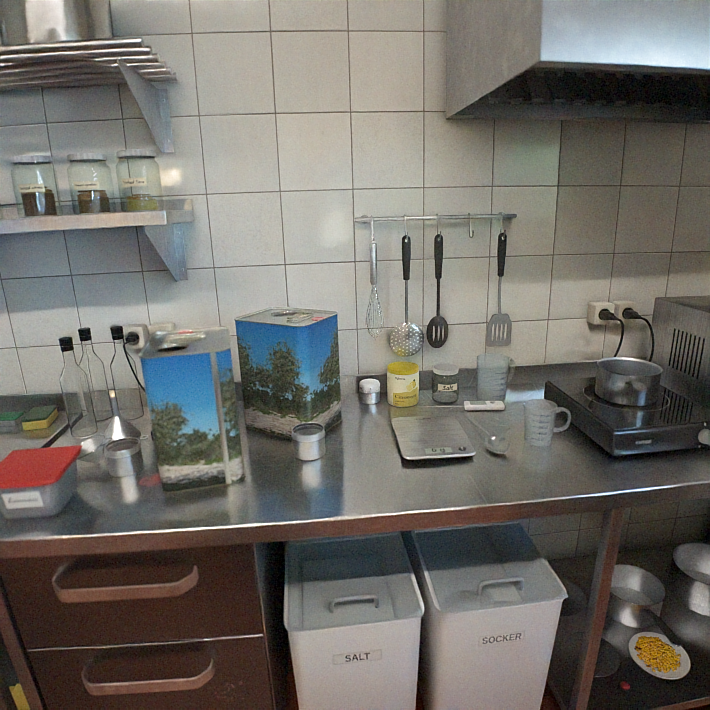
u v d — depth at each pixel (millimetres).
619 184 1430
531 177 1400
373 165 1350
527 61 823
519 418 1315
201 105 1263
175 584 898
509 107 1282
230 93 1262
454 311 1494
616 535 1021
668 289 1542
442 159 1363
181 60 1228
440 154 1359
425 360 1530
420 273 1450
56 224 1053
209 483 1025
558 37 771
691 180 1447
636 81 1332
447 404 1423
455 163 1369
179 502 977
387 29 1254
